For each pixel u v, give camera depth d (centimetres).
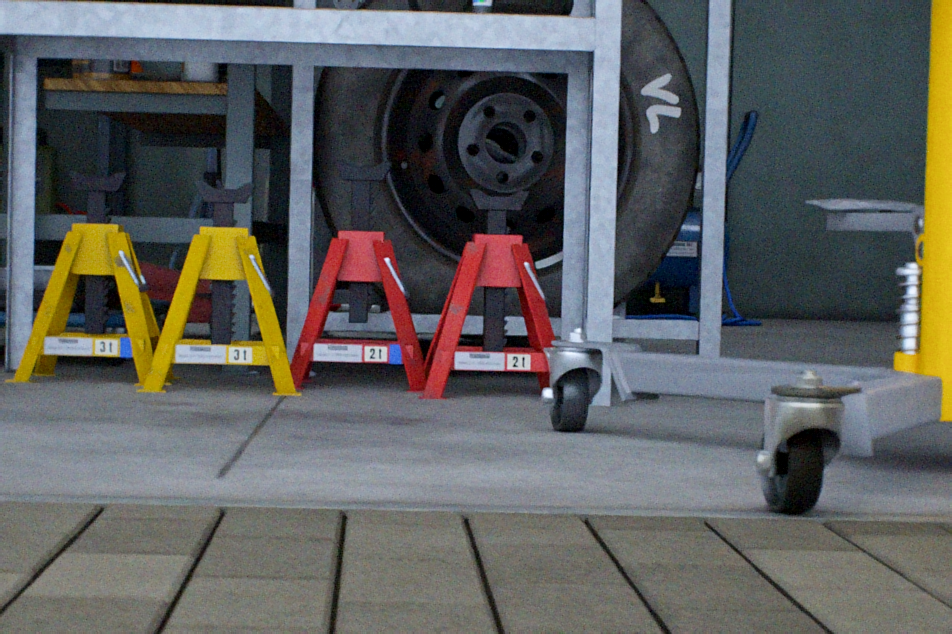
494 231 338.3
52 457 232.0
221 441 254.6
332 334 522.8
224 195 336.3
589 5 367.3
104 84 370.3
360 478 219.9
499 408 315.1
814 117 727.6
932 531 191.6
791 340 568.1
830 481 228.9
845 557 173.5
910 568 168.4
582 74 367.8
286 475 220.8
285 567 160.7
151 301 468.3
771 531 188.0
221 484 211.5
